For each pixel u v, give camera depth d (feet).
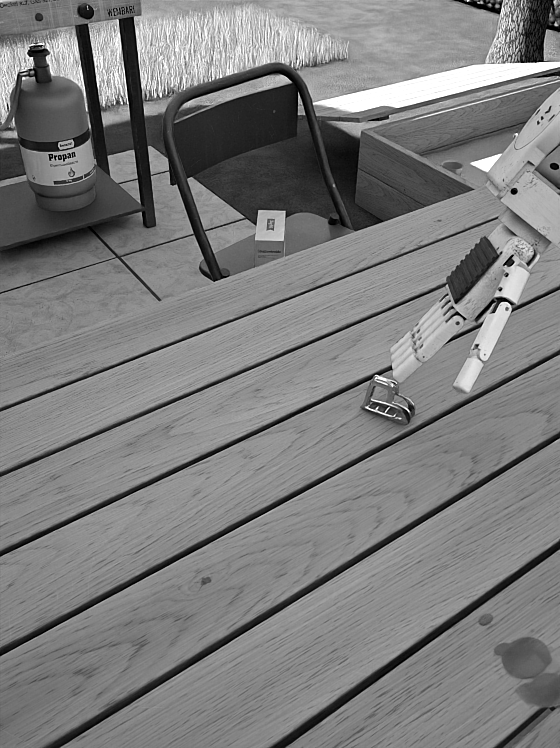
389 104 8.963
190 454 2.363
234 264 5.037
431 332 2.312
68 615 1.934
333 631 1.888
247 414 2.512
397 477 2.299
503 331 2.901
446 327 2.231
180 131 4.596
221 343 2.817
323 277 3.189
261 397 2.580
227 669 1.805
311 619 1.913
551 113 2.021
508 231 2.205
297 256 3.322
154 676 1.790
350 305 3.027
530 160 2.023
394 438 2.445
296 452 2.376
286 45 13.438
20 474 2.288
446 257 3.333
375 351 2.791
